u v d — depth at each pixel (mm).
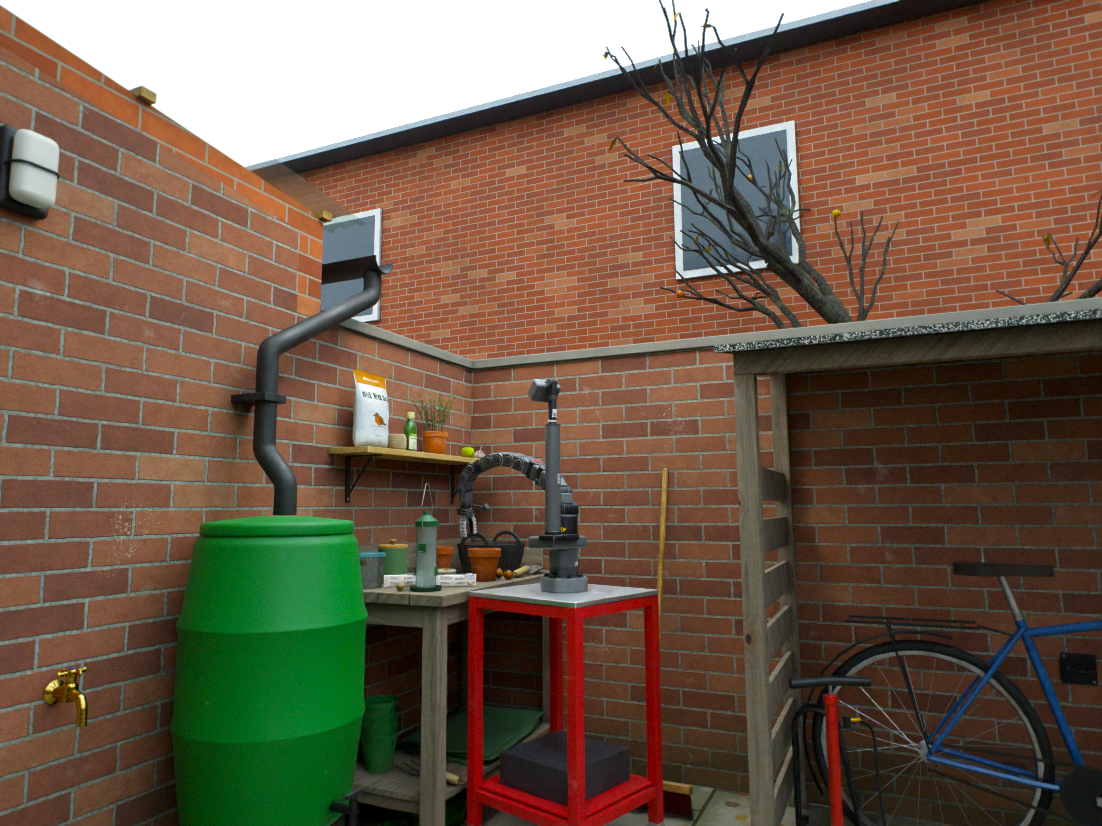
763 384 3051
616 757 2406
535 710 3308
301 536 1917
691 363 3190
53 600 1776
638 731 3104
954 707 2372
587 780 2288
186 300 2168
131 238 2019
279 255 2518
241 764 1773
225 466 2261
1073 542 2548
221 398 2262
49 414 1793
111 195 1973
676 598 3101
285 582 1859
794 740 2485
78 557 1837
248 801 1774
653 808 2418
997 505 2655
